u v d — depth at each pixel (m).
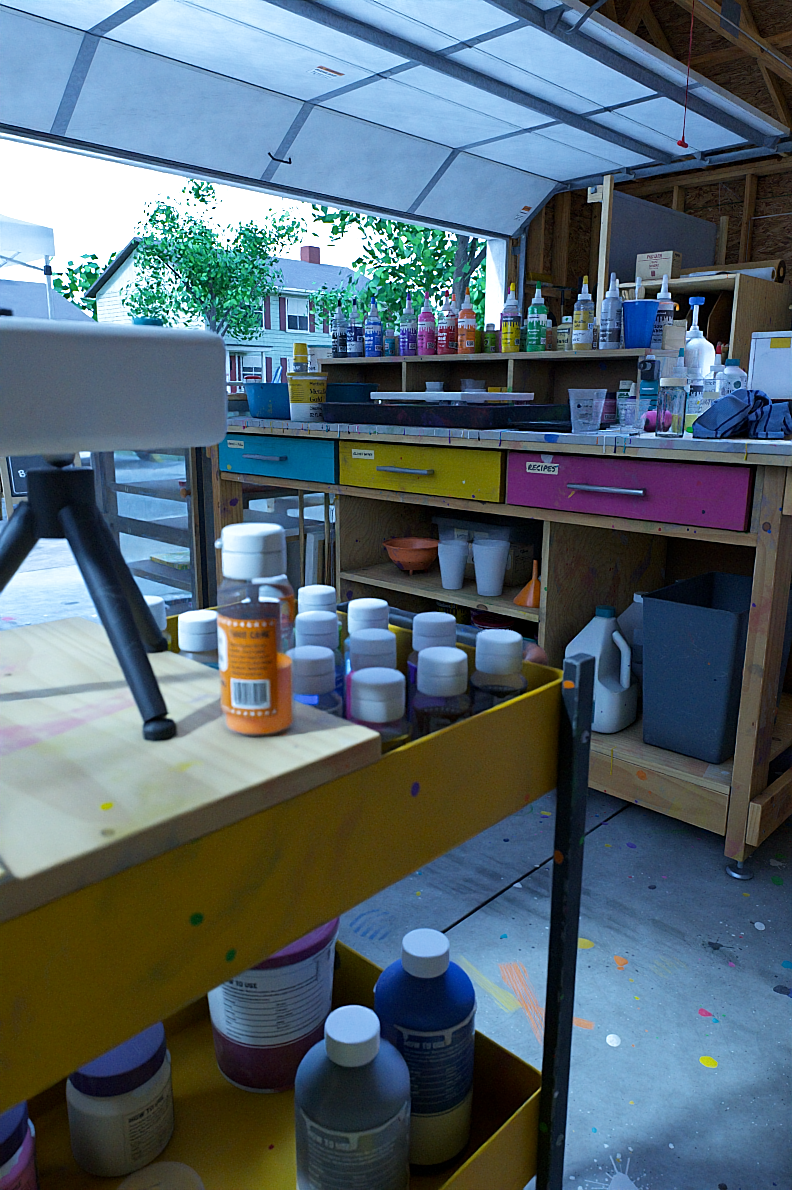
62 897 0.294
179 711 0.424
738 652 1.673
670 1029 1.291
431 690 0.476
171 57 3.914
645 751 1.803
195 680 0.469
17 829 0.310
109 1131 0.587
